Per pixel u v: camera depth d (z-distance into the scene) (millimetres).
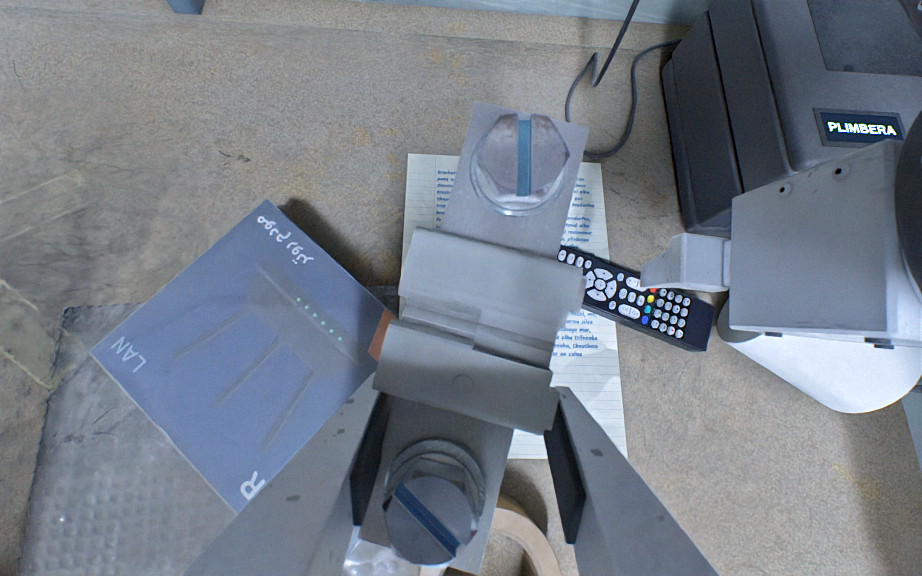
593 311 361
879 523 340
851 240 126
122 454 317
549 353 91
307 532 59
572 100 438
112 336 286
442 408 87
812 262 138
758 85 307
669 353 368
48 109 394
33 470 310
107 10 430
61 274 351
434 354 86
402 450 90
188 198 378
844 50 294
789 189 150
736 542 329
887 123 278
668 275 191
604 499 68
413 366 86
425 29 451
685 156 397
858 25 302
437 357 86
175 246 365
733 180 329
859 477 349
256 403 278
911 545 337
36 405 322
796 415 360
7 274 348
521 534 277
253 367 285
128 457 316
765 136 298
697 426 352
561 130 96
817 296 135
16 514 301
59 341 336
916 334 113
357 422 83
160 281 355
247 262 305
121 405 326
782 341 306
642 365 364
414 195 391
